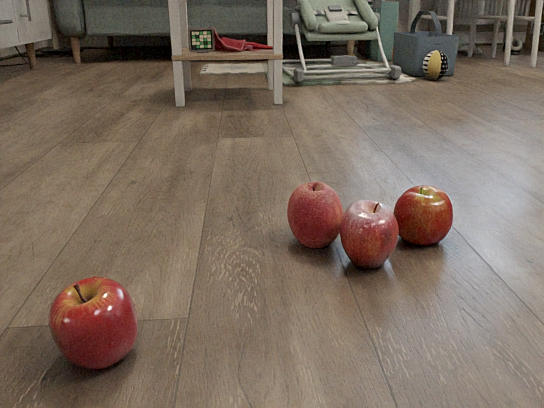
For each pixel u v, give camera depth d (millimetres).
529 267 594
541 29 3005
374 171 926
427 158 1001
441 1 3239
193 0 2396
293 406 392
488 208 762
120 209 760
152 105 1502
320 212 605
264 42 3303
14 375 425
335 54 2875
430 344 462
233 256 621
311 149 1061
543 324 490
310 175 905
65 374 426
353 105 1499
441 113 1393
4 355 449
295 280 568
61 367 434
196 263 604
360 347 458
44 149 1063
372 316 503
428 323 492
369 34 1901
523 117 1345
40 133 1190
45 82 1919
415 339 469
